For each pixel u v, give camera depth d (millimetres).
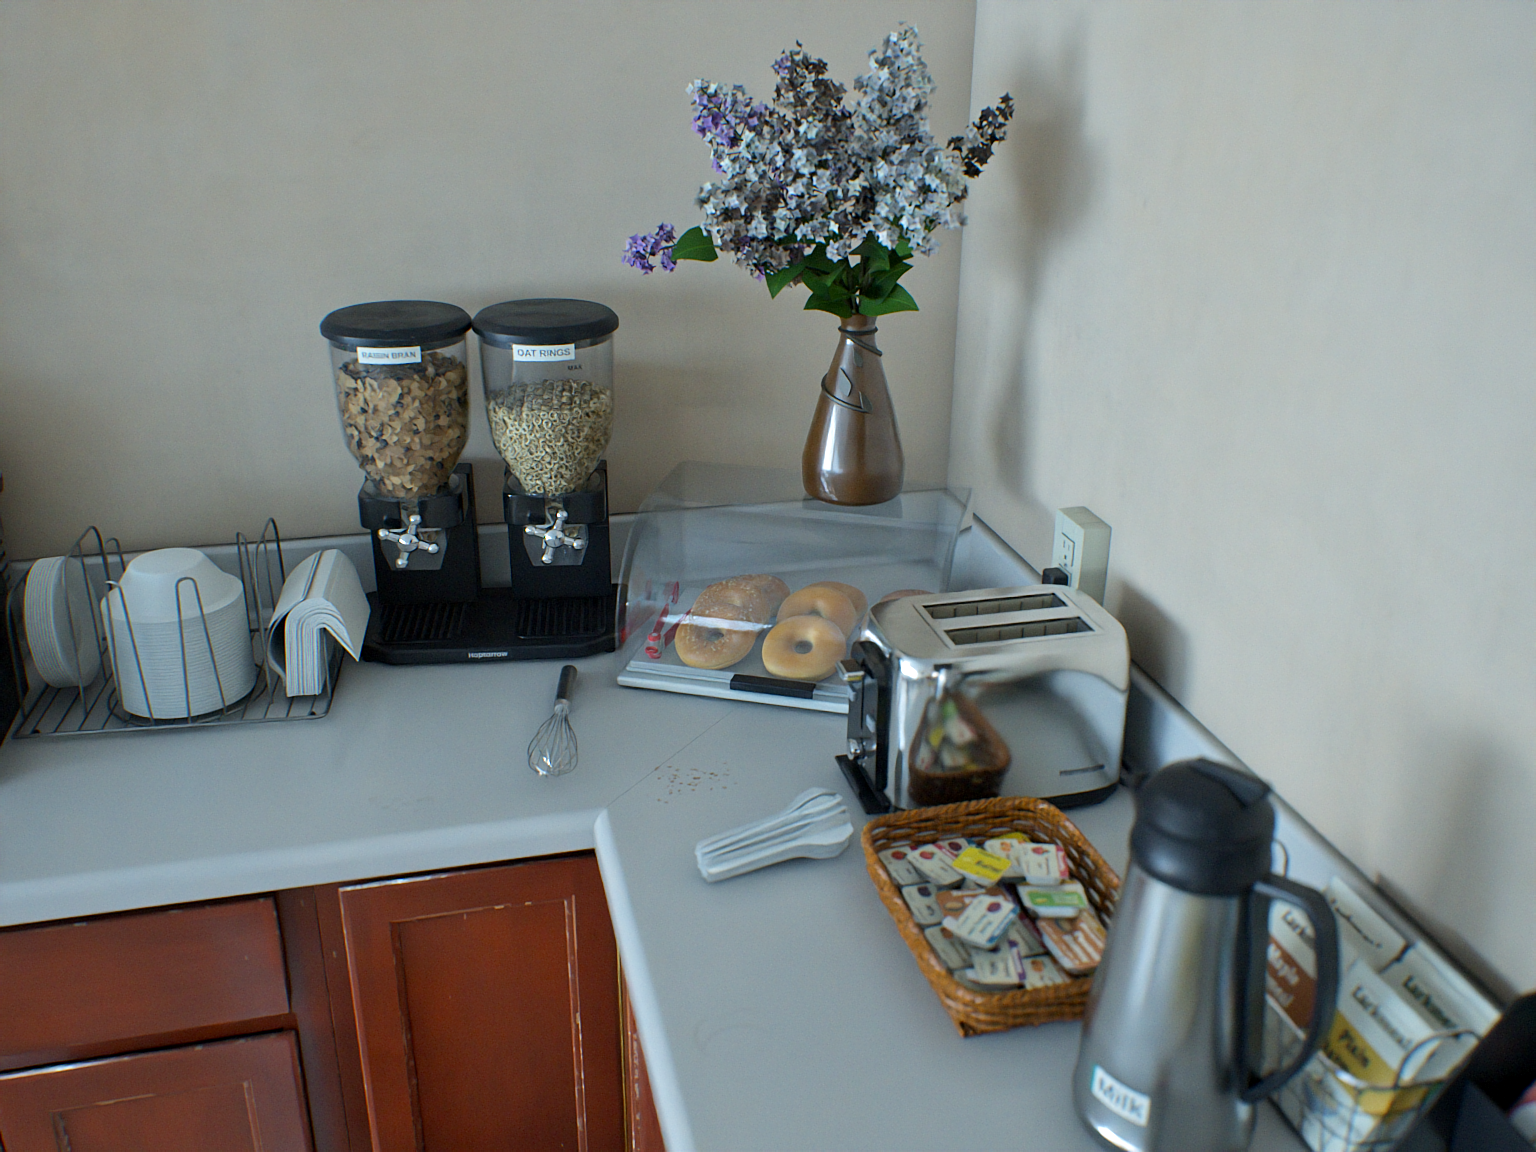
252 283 1749
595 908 1527
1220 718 1407
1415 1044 955
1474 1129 938
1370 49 1105
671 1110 1086
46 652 1592
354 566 1764
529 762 1506
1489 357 1010
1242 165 1287
